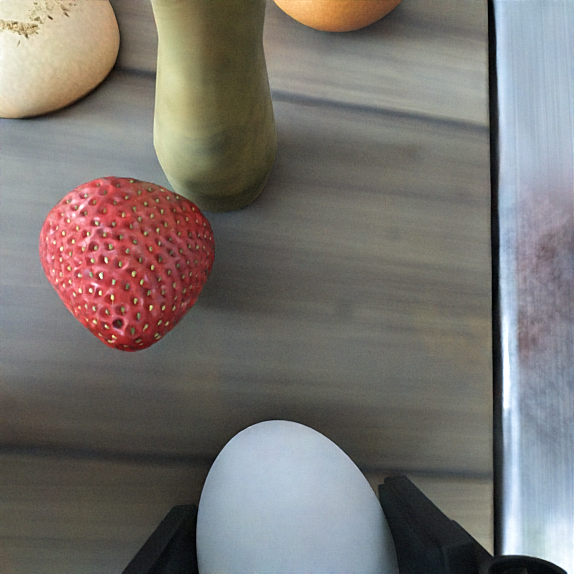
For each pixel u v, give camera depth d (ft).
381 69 0.459
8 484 0.337
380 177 0.435
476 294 0.426
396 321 0.409
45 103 0.380
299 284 0.402
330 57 0.453
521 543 0.387
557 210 0.458
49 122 0.397
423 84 0.463
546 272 0.442
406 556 0.255
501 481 0.404
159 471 0.355
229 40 0.203
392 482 0.305
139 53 0.422
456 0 0.491
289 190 0.418
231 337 0.384
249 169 0.319
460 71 0.473
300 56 0.448
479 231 0.440
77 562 0.334
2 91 0.362
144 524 0.346
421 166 0.444
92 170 0.394
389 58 0.463
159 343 0.374
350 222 0.421
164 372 0.370
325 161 0.429
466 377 0.408
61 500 0.341
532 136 0.471
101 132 0.402
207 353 0.378
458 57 0.477
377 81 0.456
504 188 0.459
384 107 0.451
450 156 0.451
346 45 0.458
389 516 0.292
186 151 0.292
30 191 0.382
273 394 0.380
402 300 0.414
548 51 0.497
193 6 0.181
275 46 0.446
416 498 0.267
